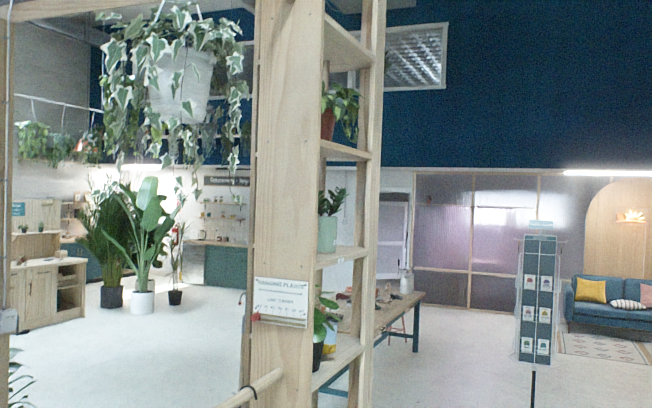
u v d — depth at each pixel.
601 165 7.406
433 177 12.275
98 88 11.075
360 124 2.005
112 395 4.946
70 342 6.594
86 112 11.120
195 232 11.607
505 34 7.899
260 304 1.507
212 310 8.660
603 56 7.395
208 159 9.993
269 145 1.499
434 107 8.328
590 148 7.457
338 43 1.675
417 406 4.936
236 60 0.983
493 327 8.157
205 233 11.131
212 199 11.420
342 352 1.814
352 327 2.029
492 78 7.980
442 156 8.271
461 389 5.422
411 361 6.302
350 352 1.817
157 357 6.120
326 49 1.748
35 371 5.517
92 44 5.975
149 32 0.983
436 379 5.699
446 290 9.747
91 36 10.317
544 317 4.441
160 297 9.570
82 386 5.145
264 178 1.507
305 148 1.455
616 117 7.342
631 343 7.468
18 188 9.760
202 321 7.899
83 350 6.287
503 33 7.910
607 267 8.410
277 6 1.483
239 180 11.128
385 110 8.642
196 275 10.884
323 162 1.897
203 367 5.826
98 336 6.905
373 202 1.937
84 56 11.009
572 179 10.511
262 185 1.510
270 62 1.494
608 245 8.400
